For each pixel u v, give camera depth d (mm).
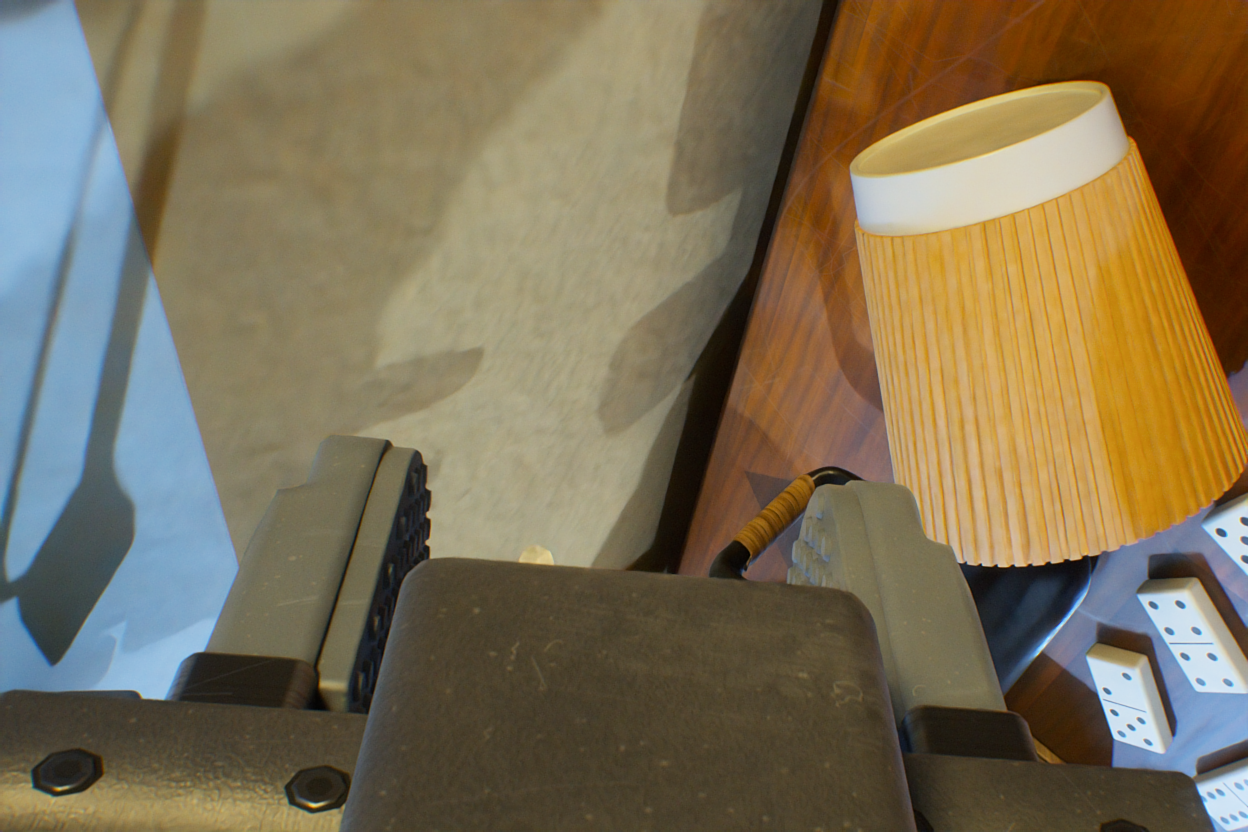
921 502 413
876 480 598
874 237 388
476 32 351
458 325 447
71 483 346
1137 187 376
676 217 524
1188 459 386
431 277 414
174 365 347
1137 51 386
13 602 360
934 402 392
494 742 80
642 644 89
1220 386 398
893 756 84
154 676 446
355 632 131
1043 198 363
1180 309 385
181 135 295
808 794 80
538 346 505
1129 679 550
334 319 388
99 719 108
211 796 103
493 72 369
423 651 86
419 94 350
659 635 90
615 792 78
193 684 120
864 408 572
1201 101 383
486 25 353
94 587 385
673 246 540
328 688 125
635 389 613
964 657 137
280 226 342
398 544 151
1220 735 548
